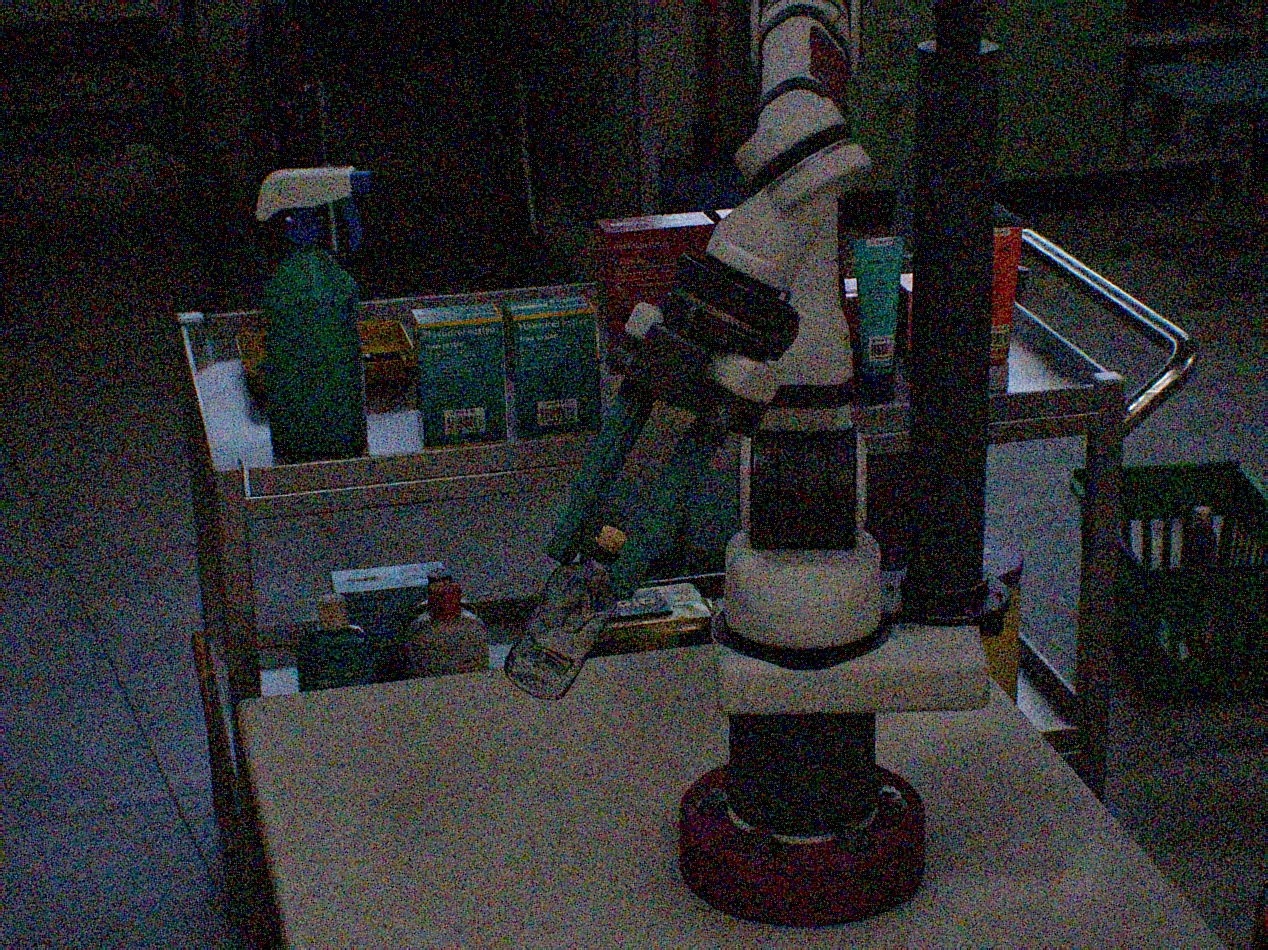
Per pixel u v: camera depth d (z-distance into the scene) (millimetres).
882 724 1974
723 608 1737
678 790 1878
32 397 5080
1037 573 4151
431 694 2039
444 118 6373
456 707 2016
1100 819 1825
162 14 6118
